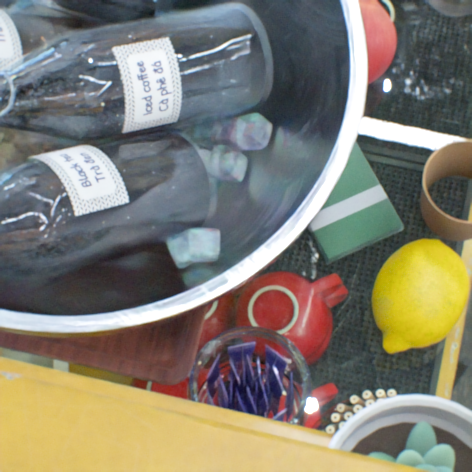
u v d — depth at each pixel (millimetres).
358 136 1425
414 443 505
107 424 404
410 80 1466
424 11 1460
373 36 1101
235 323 1290
